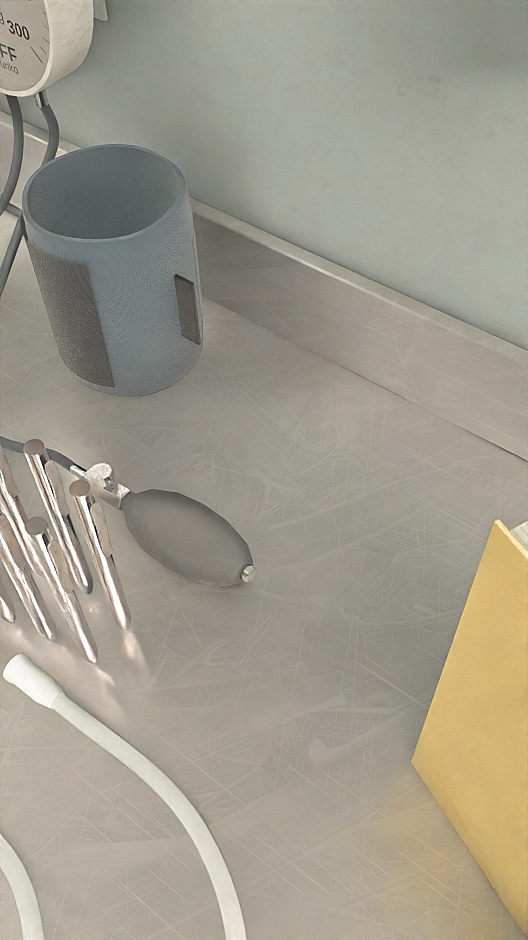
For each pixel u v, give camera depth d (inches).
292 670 19.08
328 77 18.87
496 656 12.06
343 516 21.50
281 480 22.21
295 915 16.15
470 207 18.84
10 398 24.17
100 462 22.72
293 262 22.80
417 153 18.75
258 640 19.54
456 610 19.86
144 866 16.74
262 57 19.62
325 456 22.64
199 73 21.14
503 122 17.01
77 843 17.02
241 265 24.25
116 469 22.57
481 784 14.64
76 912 16.28
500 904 16.17
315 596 20.17
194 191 24.24
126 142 24.65
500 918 16.03
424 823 17.08
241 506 21.76
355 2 17.26
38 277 21.74
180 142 23.24
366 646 19.38
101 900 16.40
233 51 20.02
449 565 20.57
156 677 19.07
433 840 16.88
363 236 21.39
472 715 13.74
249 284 24.60
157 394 24.11
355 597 20.13
